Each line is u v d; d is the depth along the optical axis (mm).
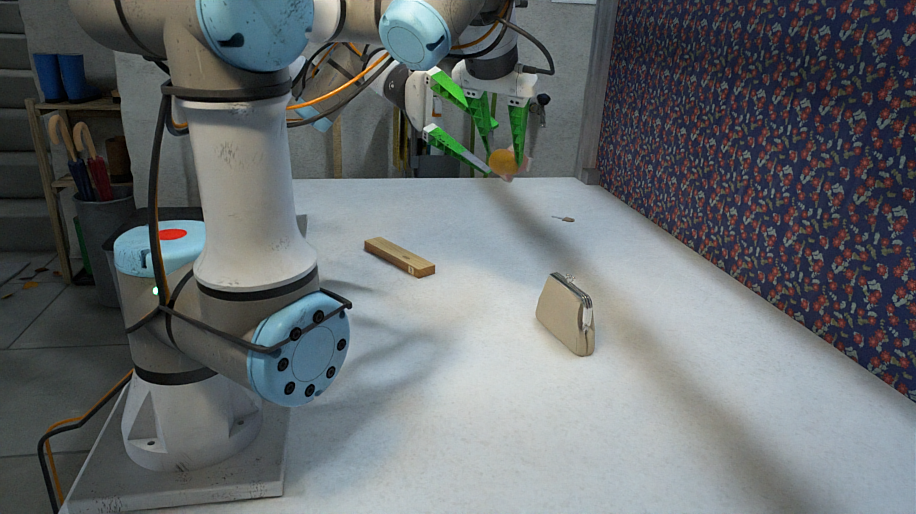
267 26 360
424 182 1533
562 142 2489
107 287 2465
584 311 776
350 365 752
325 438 625
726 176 1069
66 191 2829
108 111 2698
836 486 593
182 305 474
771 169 959
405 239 1159
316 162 2362
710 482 591
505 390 717
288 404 453
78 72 2409
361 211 1301
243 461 565
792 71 910
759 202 988
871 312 787
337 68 910
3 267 2781
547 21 2293
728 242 1069
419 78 834
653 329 872
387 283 975
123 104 2115
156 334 506
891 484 599
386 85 876
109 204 2327
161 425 538
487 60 641
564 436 645
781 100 933
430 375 739
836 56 830
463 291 960
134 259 491
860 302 803
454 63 2300
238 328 434
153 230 434
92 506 517
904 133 735
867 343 795
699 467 609
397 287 963
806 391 743
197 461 549
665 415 686
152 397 537
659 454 625
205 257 434
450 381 729
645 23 1327
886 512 564
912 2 720
